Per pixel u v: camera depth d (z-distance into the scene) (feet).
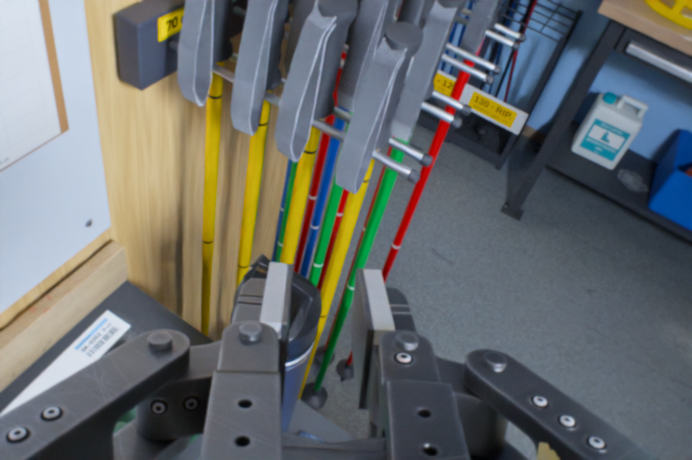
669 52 5.545
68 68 1.548
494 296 6.626
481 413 0.390
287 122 1.579
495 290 6.690
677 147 7.093
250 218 2.128
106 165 2.041
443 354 5.967
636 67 7.527
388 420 0.313
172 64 1.853
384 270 3.406
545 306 6.673
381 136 1.596
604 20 7.412
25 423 0.301
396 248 3.251
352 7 1.443
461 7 1.607
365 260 2.442
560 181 8.331
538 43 8.036
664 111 7.649
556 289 6.887
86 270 2.113
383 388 0.355
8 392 1.952
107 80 1.832
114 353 0.370
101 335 2.160
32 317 1.945
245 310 0.473
